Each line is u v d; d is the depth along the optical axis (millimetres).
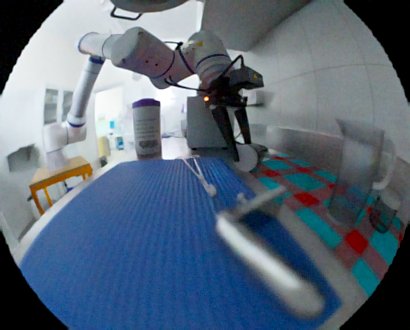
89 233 92
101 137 3522
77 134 607
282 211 143
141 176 246
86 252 69
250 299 50
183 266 80
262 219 110
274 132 502
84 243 77
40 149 870
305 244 87
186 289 61
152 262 81
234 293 57
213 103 252
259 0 169
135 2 103
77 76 1603
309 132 314
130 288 54
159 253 90
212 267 80
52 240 57
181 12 1278
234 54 830
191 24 1700
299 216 126
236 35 449
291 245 89
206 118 439
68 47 857
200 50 248
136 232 110
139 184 213
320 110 272
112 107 4796
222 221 87
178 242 104
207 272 76
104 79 2255
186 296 56
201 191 196
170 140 765
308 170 273
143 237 105
